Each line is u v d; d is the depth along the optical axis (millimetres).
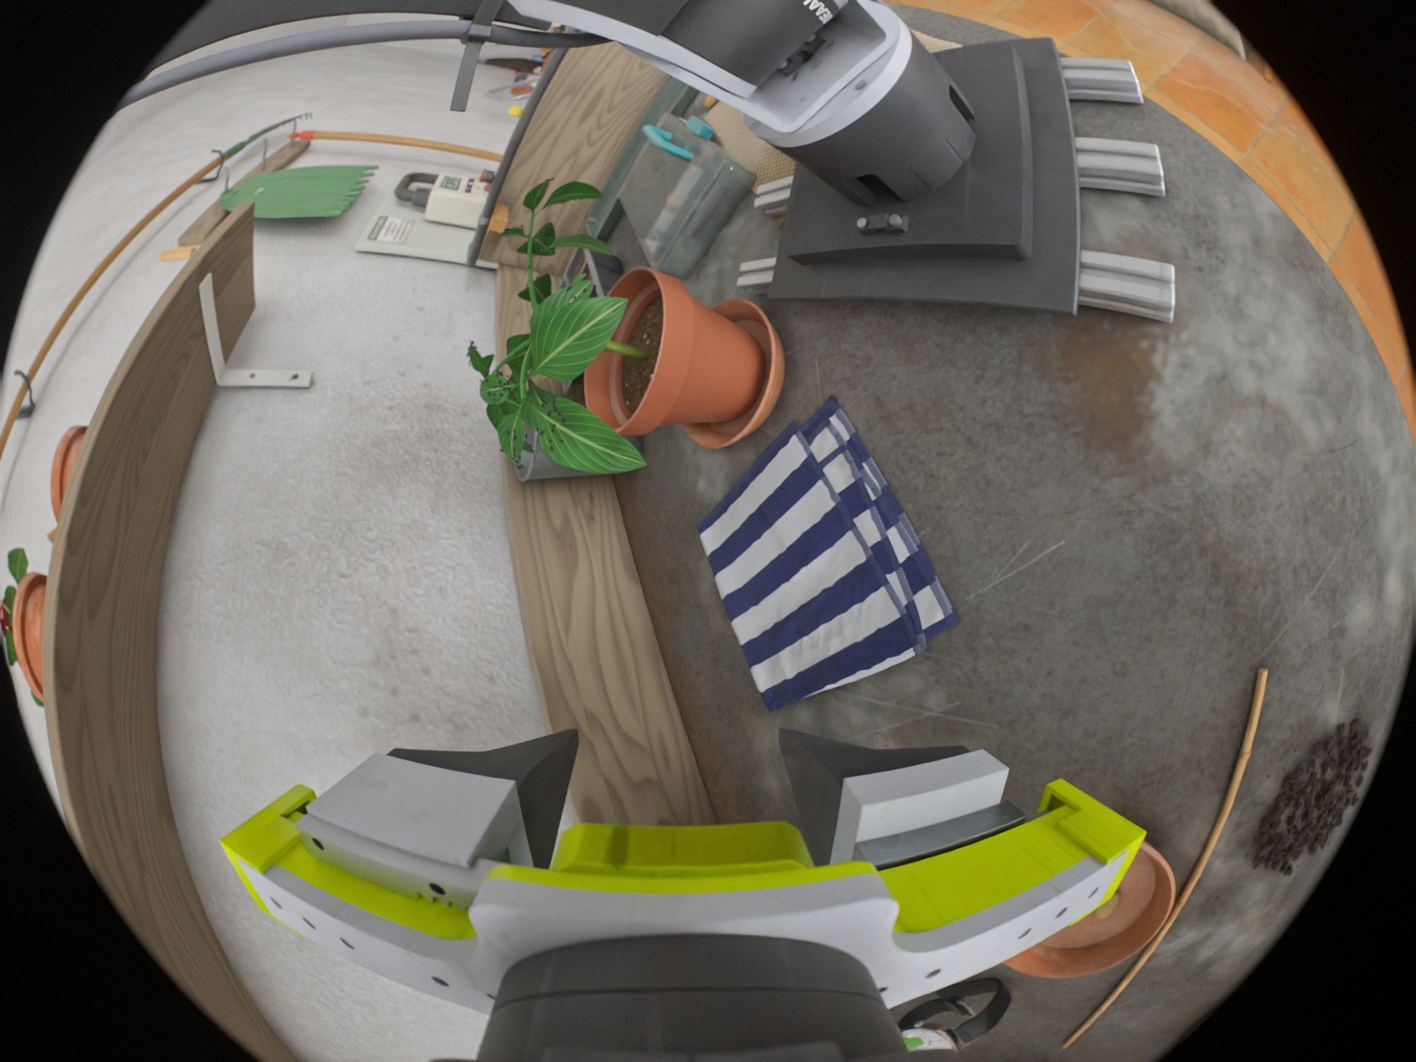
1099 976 65
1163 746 101
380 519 353
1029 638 165
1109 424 136
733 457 333
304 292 399
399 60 1294
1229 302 77
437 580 360
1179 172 75
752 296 316
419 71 1250
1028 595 167
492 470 455
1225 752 72
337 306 426
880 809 70
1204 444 99
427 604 344
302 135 446
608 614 404
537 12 55
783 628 284
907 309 216
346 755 233
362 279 470
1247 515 82
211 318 216
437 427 440
